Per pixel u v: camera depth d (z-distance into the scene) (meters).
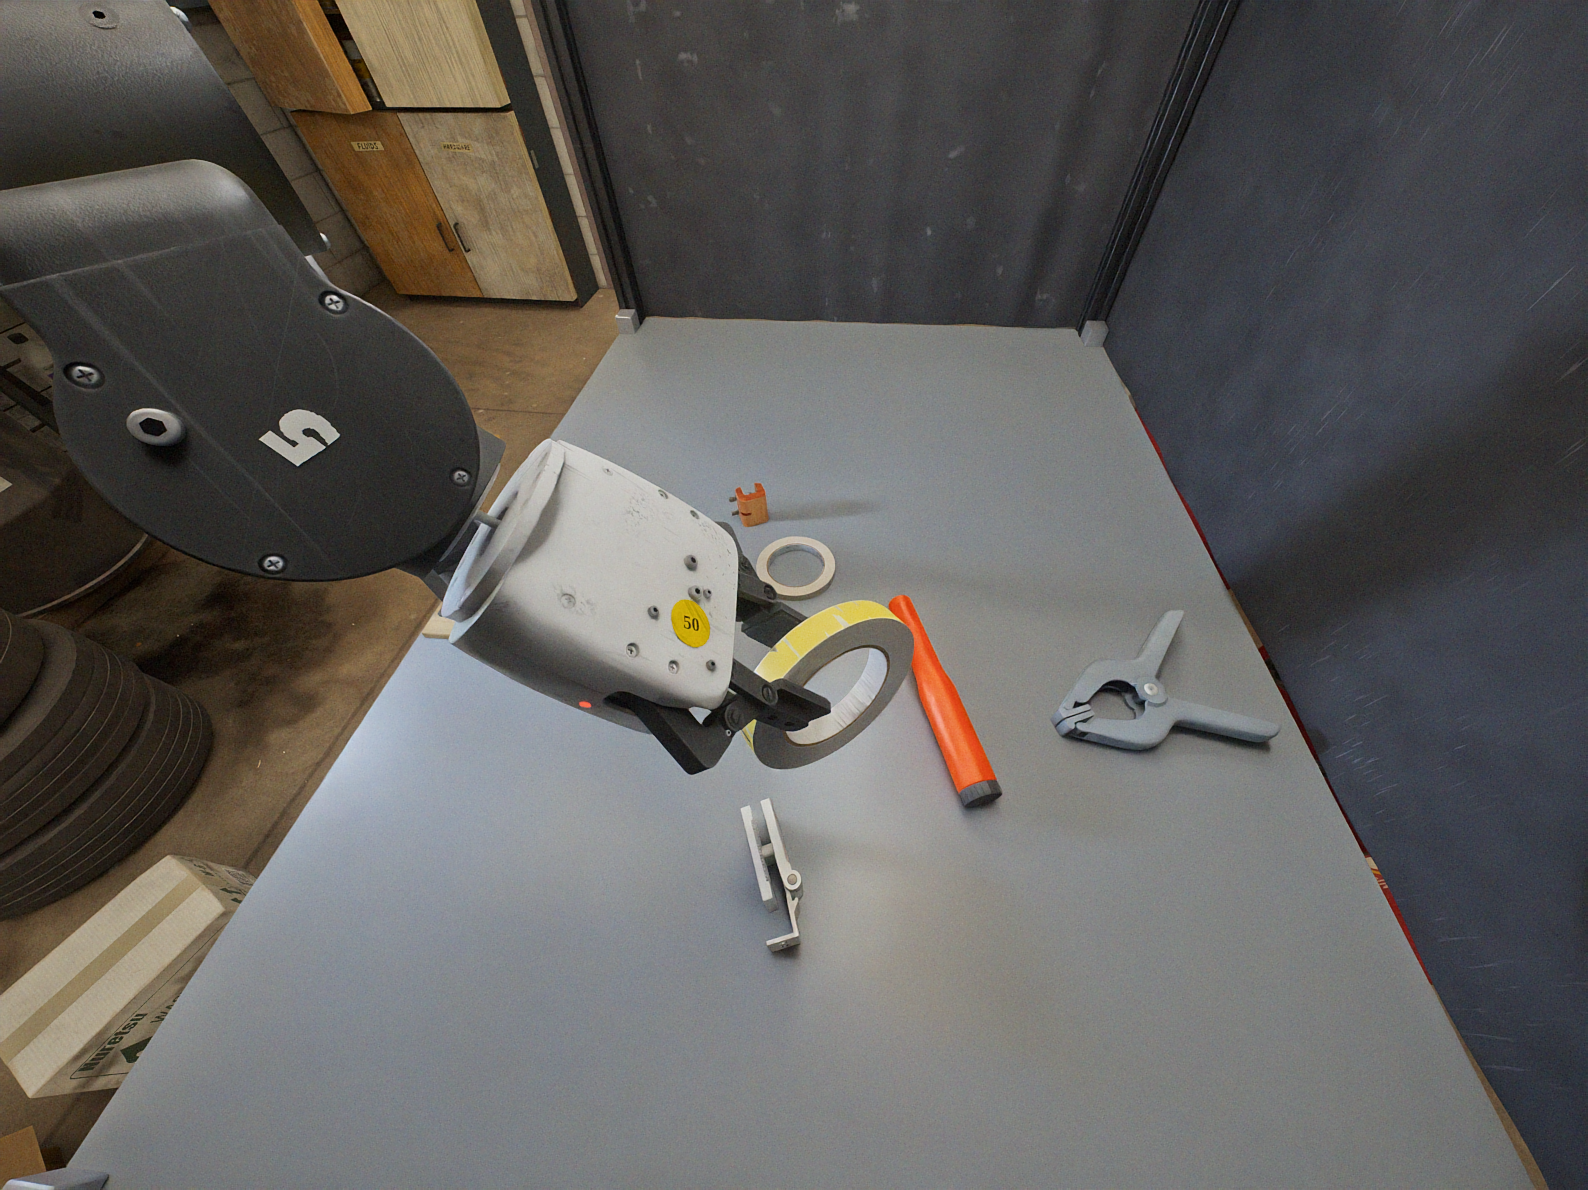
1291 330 0.614
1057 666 0.620
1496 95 0.428
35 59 0.105
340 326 0.101
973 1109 0.389
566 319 3.202
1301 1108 0.387
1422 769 0.449
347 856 0.504
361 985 0.442
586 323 3.164
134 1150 0.383
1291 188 0.630
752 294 1.151
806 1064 0.406
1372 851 0.488
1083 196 0.961
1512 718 0.391
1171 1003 0.425
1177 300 0.848
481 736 0.578
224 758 1.505
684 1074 0.404
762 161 0.963
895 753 0.558
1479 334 0.429
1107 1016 0.421
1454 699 0.430
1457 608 0.434
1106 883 0.479
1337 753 0.527
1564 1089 0.353
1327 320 0.571
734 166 0.975
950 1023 0.420
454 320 3.219
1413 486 0.473
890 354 1.082
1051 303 1.107
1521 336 0.402
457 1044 0.417
